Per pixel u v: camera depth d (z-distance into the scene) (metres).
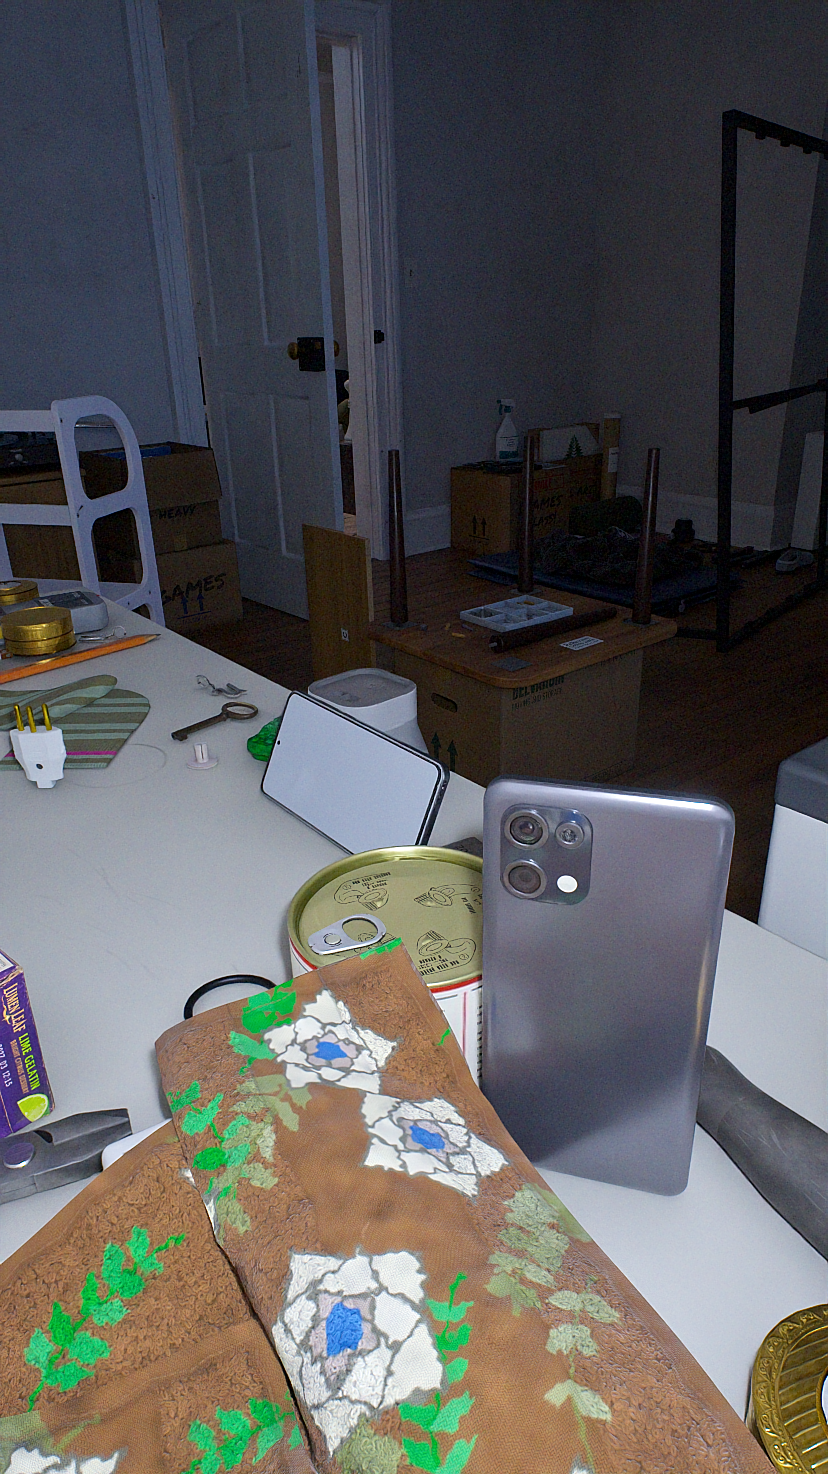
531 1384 0.235
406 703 0.612
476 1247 0.274
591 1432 0.225
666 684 2.826
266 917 0.505
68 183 3.083
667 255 4.316
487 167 4.077
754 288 4.042
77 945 0.486
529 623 2.124
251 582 3.735
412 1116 0.322
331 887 0.417
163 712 0.774
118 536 3.268
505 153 4.113
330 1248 0.274
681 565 3.778
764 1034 0.413
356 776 0.561
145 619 1.019
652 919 0.291
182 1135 0.315
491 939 0.312
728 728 2.519
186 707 0.783
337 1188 0.290
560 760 2.111
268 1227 0.285
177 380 3.466
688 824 0.274
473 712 2.005
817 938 0.528
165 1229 0.300
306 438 3.185
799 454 4.261
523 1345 0.244
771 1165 0.325
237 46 2.855
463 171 4.008
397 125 3.752
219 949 0.480
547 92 4.153
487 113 3.994
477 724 2.005
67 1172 0.344
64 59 2.969
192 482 3.232
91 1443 0.255
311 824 0.586
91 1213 0.301
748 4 3.736
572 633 2.077
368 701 0.604
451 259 4.108
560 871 0.292
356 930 0.388
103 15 2.998
